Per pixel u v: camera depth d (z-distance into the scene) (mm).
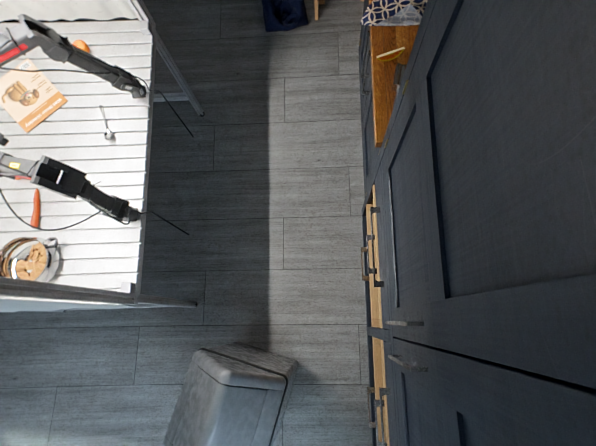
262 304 2138
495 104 477
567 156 342
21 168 1134
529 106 401
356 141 2309
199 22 2577
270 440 1406
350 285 2123
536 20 392
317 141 2328
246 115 2404
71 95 1671
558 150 354
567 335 333
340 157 2294
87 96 1656
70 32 1731
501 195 463
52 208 1555
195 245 2243
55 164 1113
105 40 1710
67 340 2179
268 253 2199
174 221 2286
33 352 2179
